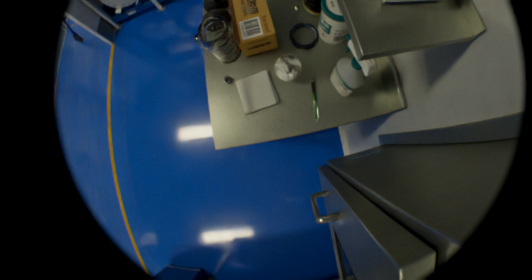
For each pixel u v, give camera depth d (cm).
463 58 30.8
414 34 25.9
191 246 125.1
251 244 126.7
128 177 139.5
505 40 19.5
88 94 160.2
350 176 40.4
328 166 71.8
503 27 19.3
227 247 125.8
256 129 64.9
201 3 177.6
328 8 55.5
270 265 121.4
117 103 156.6
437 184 19.8
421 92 48.2
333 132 146.5
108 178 138.4
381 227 17.4
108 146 146.4
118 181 138.1
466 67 30.4
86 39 179.0
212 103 67.3
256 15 62.7
